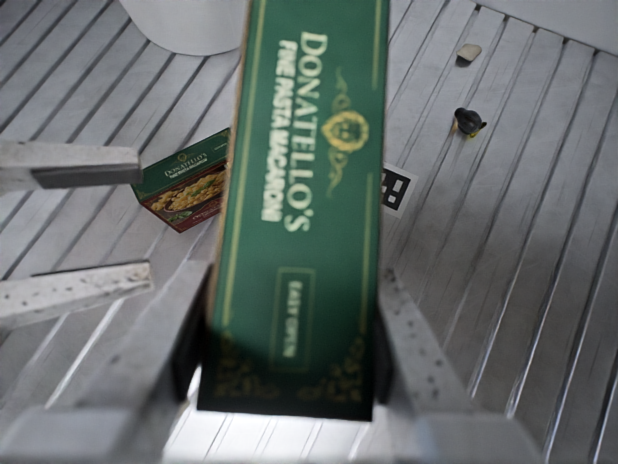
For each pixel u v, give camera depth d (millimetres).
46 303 106
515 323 499
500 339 493
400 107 589
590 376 481
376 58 92
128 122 579
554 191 551
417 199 547
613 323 500
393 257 535
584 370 483
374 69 91
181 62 610
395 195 548
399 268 518
